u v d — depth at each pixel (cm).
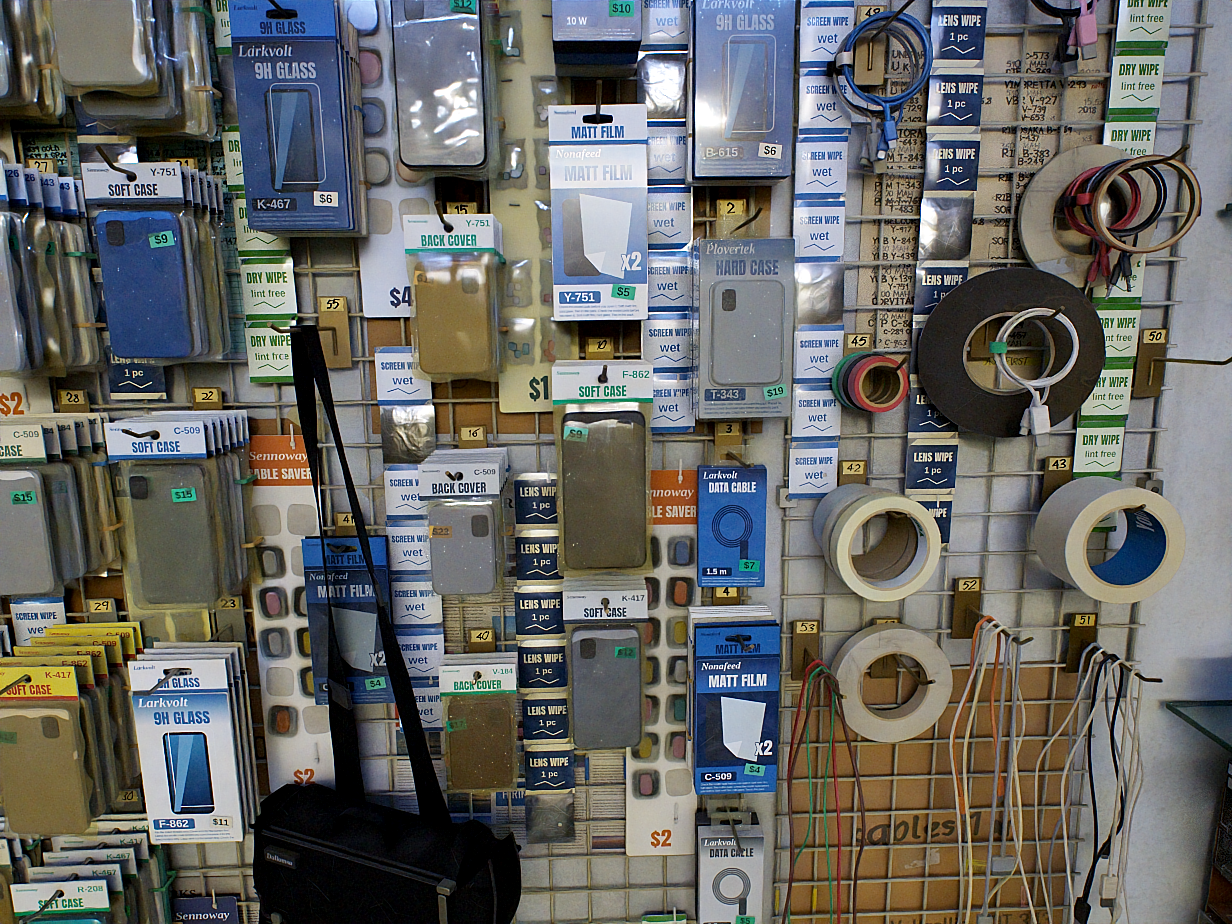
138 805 92.2
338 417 87.1
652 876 98.5
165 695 77.2
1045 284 78.6
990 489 89.5
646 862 98.1
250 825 84.3
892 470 90.2
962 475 88.6
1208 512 92.3
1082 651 92.2
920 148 83.9
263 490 86.1
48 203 75.4
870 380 88.1
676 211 82.0
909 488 88.3
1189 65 83.4
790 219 83.2
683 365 85.0
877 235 85.3
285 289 82.2
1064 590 91.4
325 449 86.2
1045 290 78.7
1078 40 75.7
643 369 72.7
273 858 81.7
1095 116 83.9
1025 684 95.3
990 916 86.7
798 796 97.0
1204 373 89.4
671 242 82.6
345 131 72.9
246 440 83.7
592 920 99.4
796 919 100.1
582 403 73.0
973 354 86.0
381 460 88.1
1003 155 84.3
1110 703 96.3
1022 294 79.5
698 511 84.9
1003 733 96.4
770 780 86.0
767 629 83.0
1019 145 84.1
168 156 81.6
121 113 70.3
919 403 86.5
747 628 82.9
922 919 99.2
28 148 81.1
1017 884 100.2
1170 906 101.7
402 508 86.6
